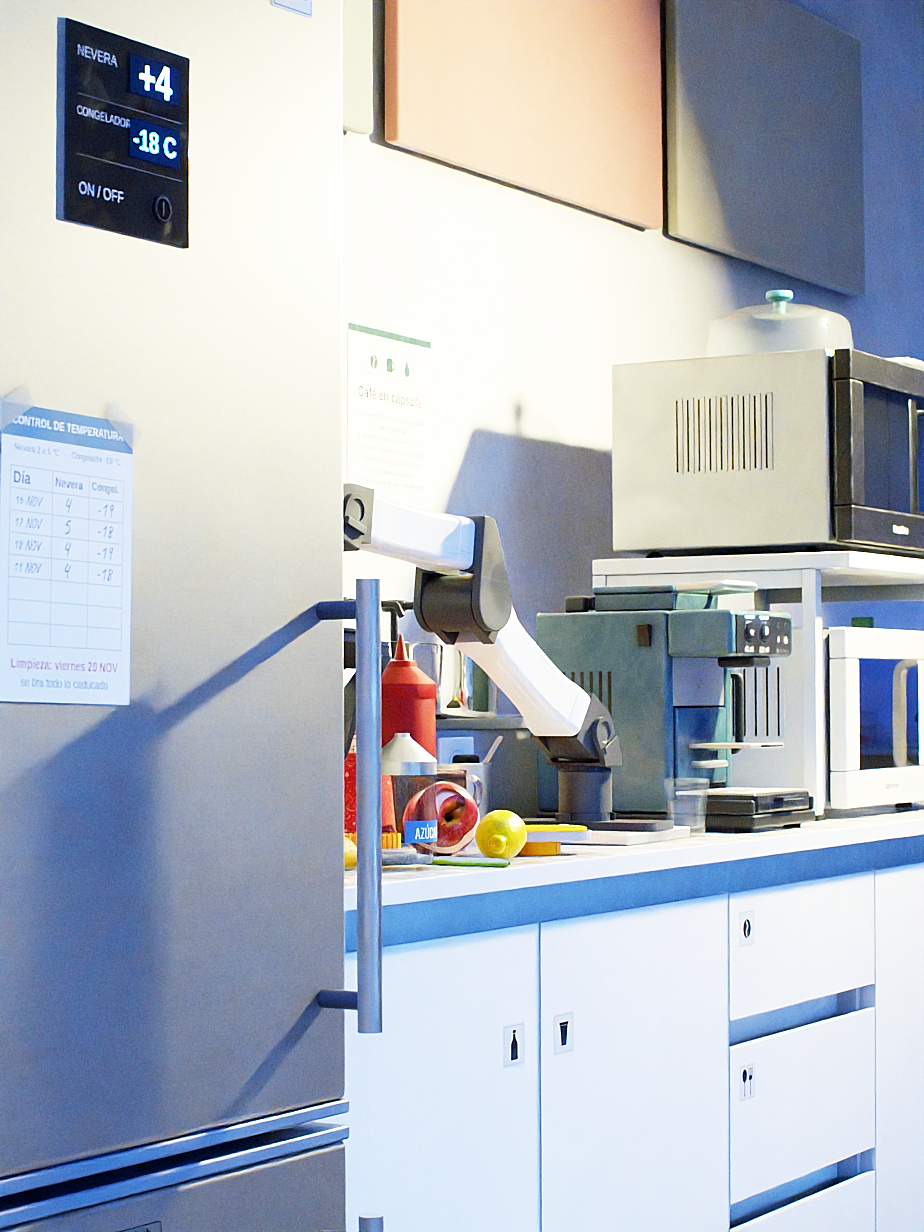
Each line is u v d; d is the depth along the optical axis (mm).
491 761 3445
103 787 1914
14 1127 1819
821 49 4801
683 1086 2935
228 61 2066
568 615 3323
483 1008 2560
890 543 3630
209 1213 2011
